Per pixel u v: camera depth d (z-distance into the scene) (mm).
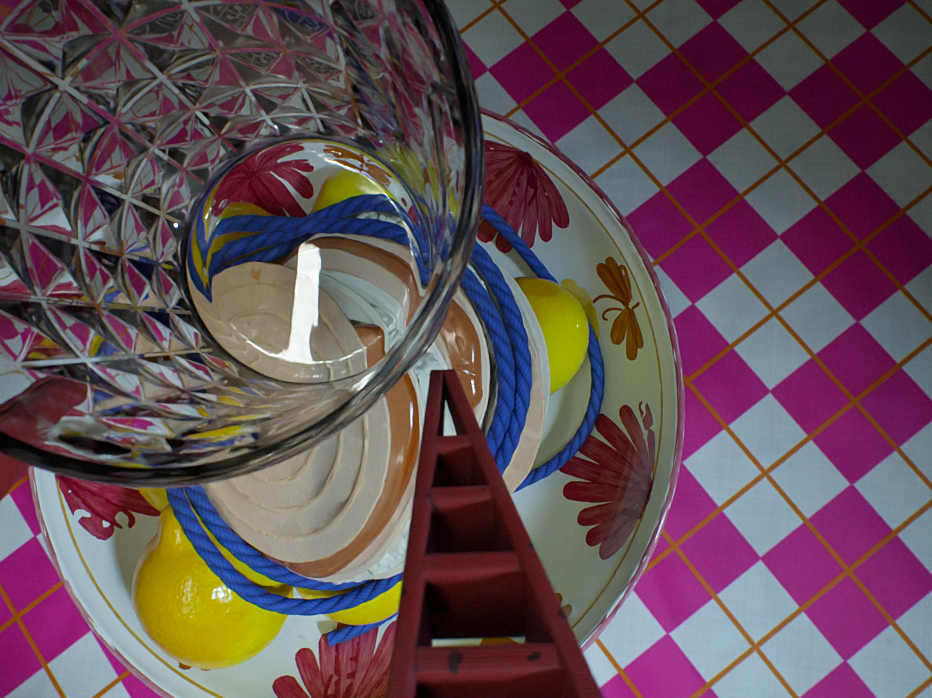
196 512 237
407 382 196
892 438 334
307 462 213
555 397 318
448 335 210
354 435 201
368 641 290
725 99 371
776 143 364
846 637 320
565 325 264
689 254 357
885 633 319
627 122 373
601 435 295
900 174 356
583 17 386
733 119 368
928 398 336
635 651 326
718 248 357
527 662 50
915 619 319
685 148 368
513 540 63
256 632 242
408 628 54
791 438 338
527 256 310
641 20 383
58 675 344
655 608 329
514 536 63
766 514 332
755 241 356
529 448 227
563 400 315
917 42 368
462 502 69
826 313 347
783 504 332
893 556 325
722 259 356
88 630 347
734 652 323
